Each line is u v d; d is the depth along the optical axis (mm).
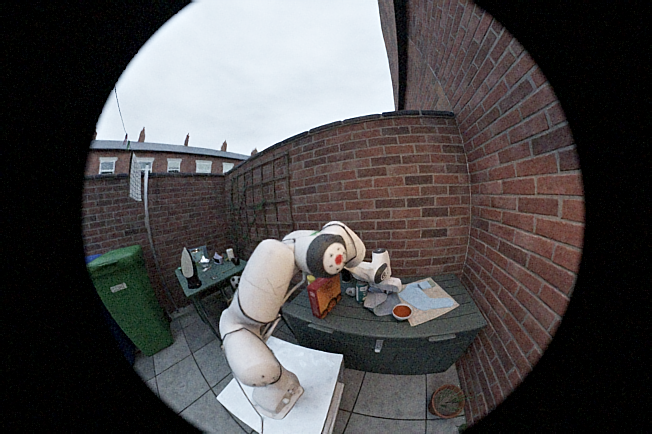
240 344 146
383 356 432
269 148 1232
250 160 1390
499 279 274
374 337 432
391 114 771
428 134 710
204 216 1408
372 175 917
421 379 309
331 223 410
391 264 931
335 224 393
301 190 1150
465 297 436
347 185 995
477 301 402
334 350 551
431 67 510
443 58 315
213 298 1210
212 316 882
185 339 398
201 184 1344
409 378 354
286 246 288
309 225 1160
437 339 295
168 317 444
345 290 842
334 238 292
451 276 680
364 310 621
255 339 181
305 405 134
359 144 919
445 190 722
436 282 688
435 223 778
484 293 363
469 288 534
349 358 520
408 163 807
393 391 295
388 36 660
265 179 1318
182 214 1063
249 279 215
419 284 678
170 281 729
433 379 266
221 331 171
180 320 569
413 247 854
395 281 624
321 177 1066
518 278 154
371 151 894
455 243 715
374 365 461
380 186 905
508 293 185
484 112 273
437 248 782
